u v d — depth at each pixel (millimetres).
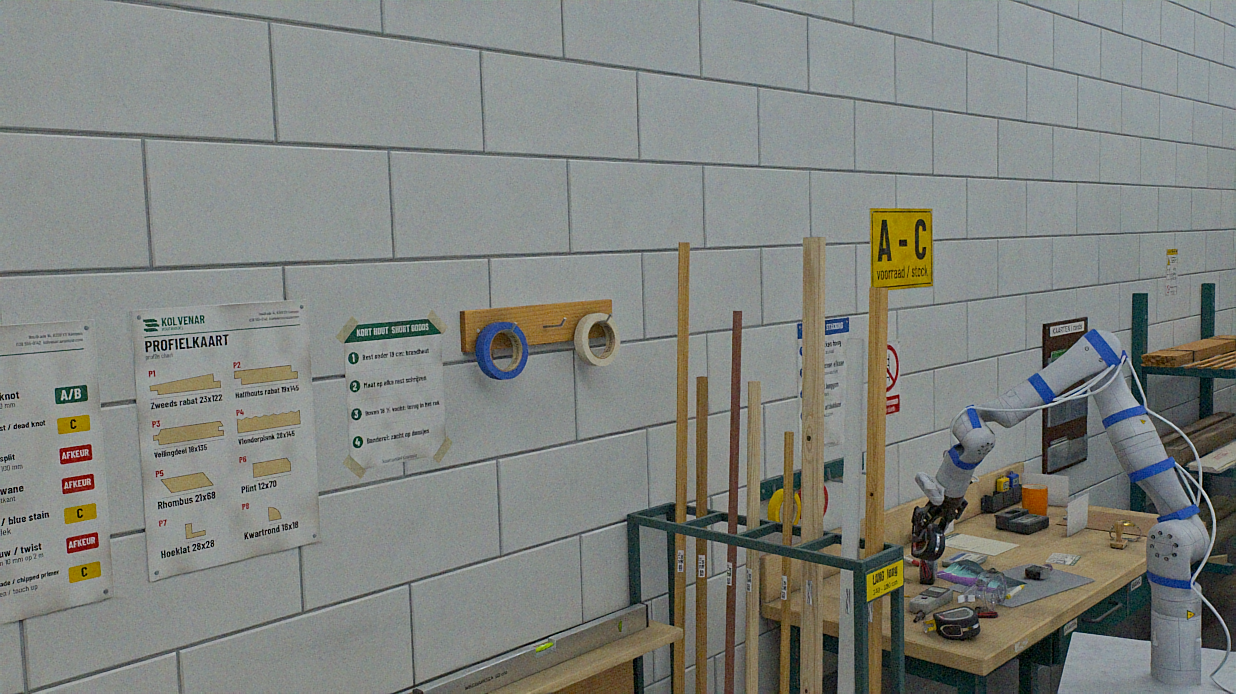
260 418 1807
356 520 1950
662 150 2485
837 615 2668
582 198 2313
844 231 3028
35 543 1568
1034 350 3935
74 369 1597
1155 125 4709
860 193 3078
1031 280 3894
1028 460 3948
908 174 3270
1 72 1516
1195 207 5125
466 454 2120
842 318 3033
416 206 2014
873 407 2108
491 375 2098
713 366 2646
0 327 1525
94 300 1615
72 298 1593
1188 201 5052
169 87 1682
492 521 2173
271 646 1842
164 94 1677
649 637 2277
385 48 1953
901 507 3234
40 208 1558
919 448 3373
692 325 2584
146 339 1669
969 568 2975
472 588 2143
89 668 1632
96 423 1622
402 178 1990
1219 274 5428
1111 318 4443
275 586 1842
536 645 2252
